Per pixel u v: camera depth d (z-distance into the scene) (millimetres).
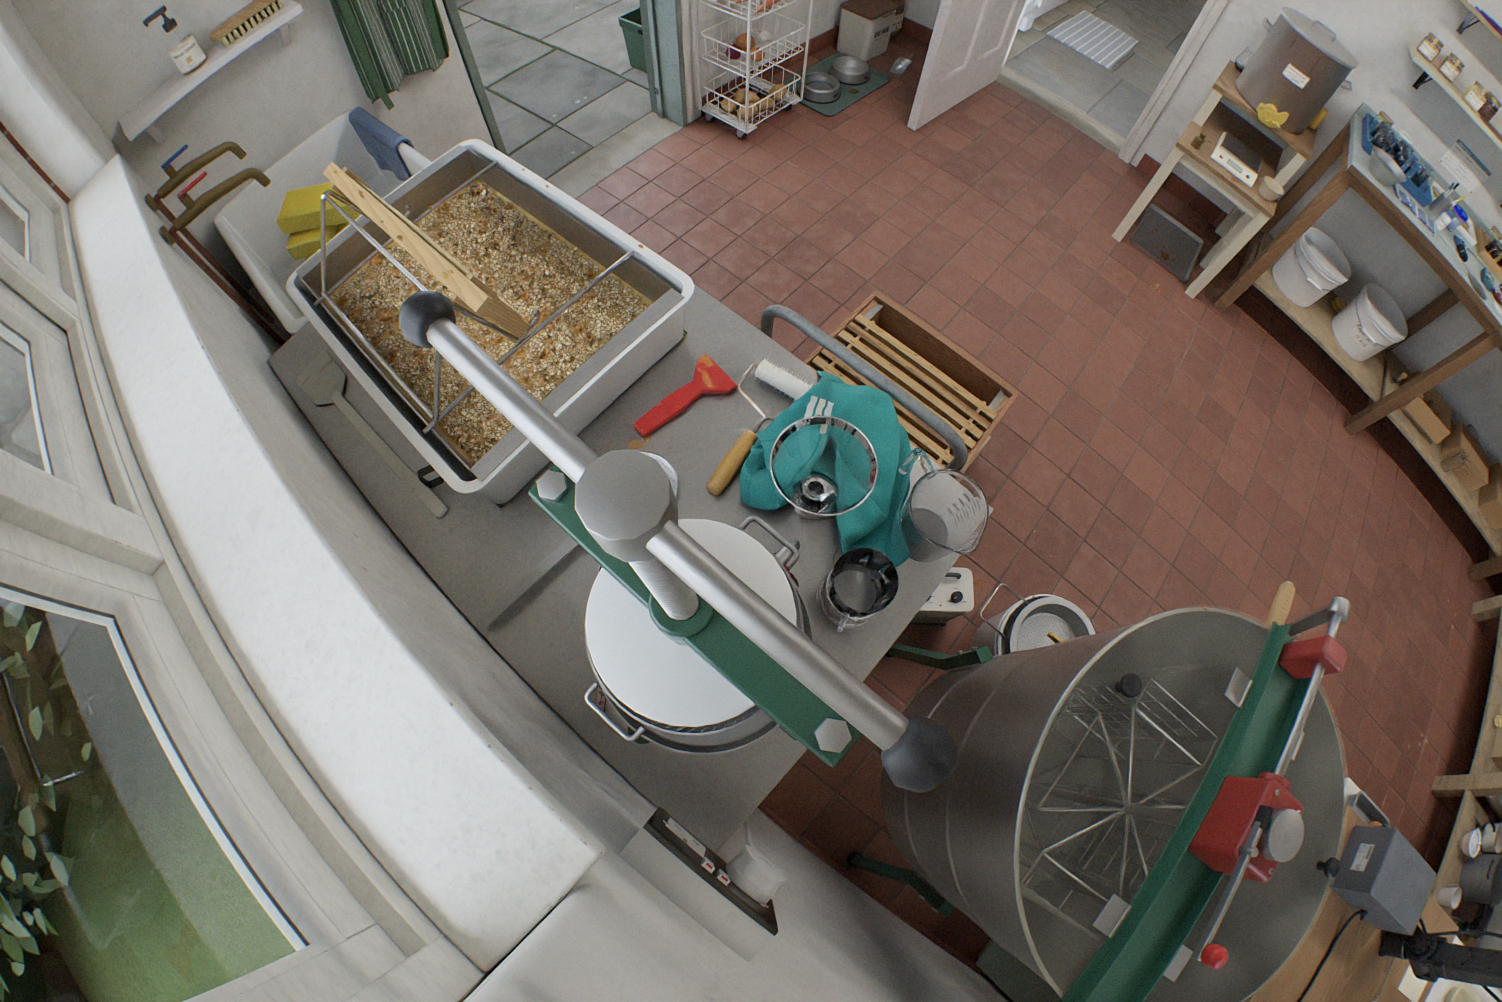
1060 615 1430
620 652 420
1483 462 1627
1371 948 588
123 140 748
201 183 985
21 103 393
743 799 687
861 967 640
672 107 2233
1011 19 2166
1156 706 920
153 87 734
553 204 872
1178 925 480
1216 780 525
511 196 911
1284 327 2147
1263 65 1440
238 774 315
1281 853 406
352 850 336
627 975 283
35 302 393
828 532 807
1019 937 516
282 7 812
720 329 908
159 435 447
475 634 726
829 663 171
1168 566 1738
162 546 396
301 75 1018
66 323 447
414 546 771
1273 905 546
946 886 761
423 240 620
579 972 253
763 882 472
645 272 807
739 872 479
